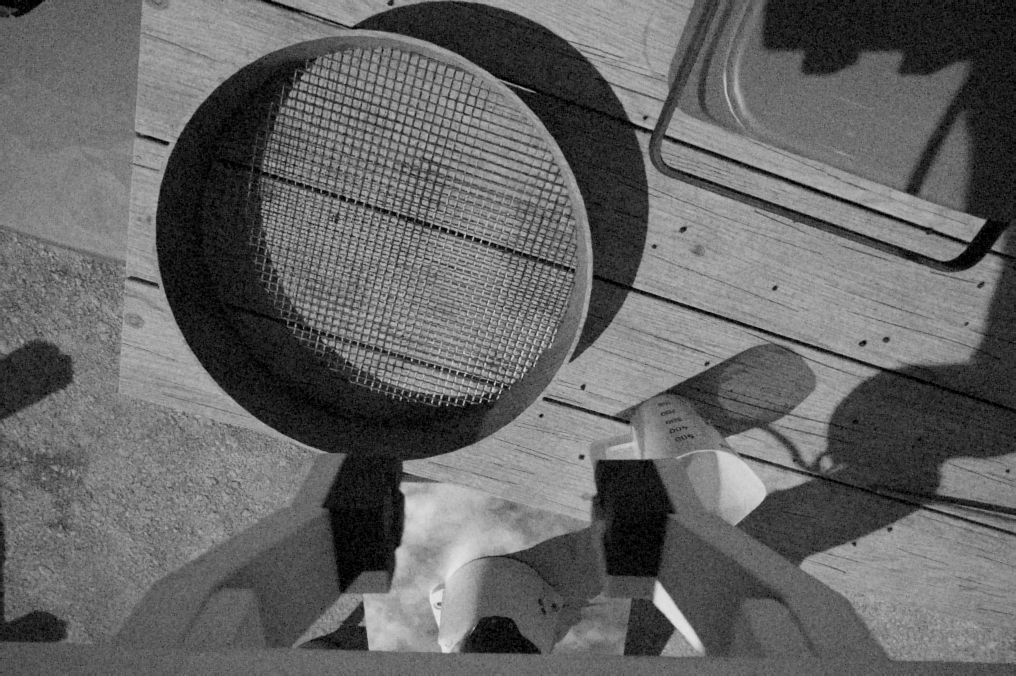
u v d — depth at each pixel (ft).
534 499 2.050
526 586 2.329
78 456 5.260
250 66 1.325
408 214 1.670
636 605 5.818
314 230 1.655
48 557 5.743
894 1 0.871
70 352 4.849
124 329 1.829
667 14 1.457
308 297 1.774
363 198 1.654
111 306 4.678
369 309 1.785
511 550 2.387
